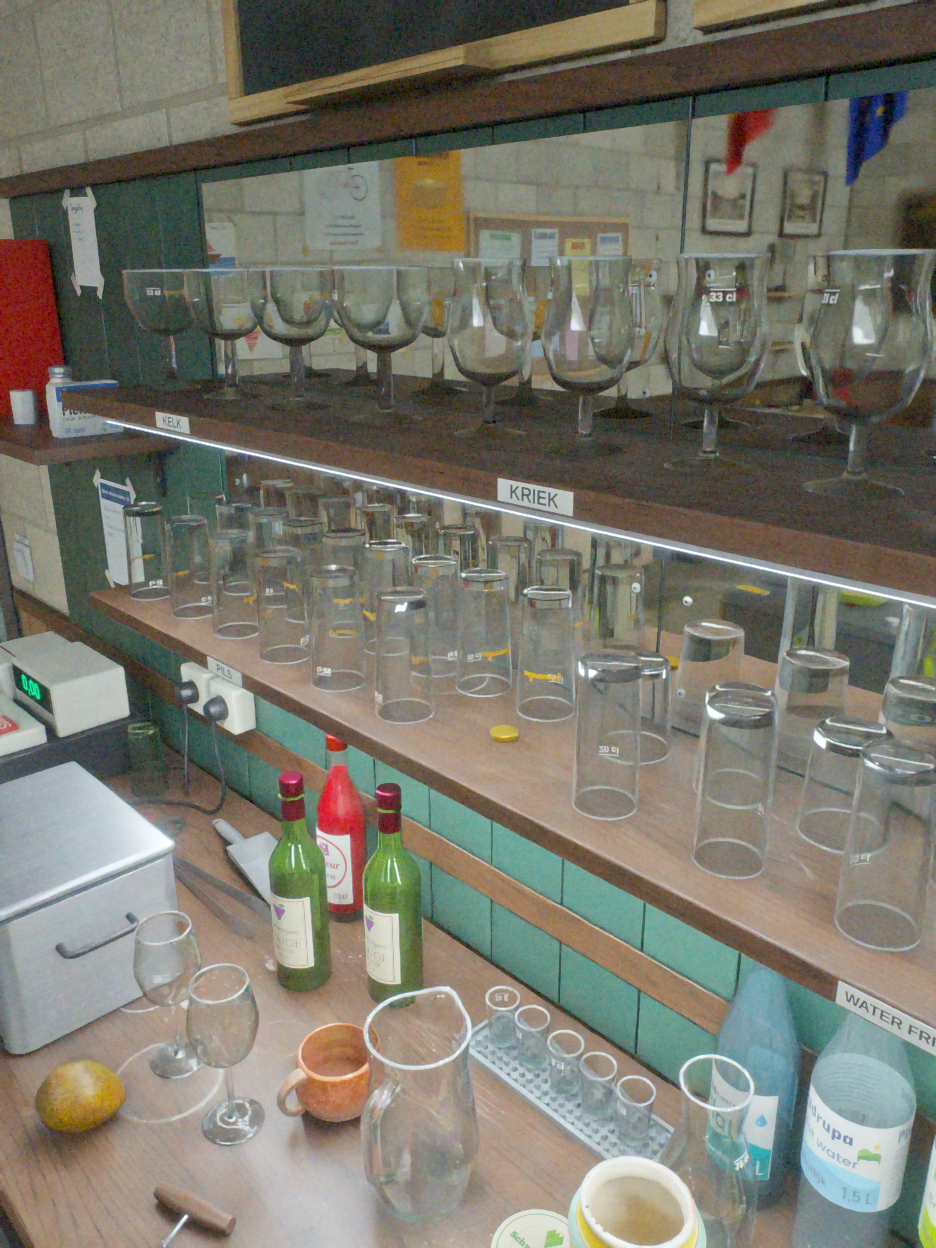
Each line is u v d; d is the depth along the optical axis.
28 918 1.180
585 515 0.750
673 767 0.966
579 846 0.840
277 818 1.775
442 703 1.113
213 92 1.425
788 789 0.923
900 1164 0.886
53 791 1.422
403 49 1.119
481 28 1.031
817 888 0.775
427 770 0.974
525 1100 1.151
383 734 1.039
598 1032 1.267
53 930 1.207
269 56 1.294
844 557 0.606
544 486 0.774
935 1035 0.635
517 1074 1.186
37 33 1.771
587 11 0.936
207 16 1.391
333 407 1.214
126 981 1.296
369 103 1.193
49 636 2.089
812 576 0.638
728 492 0.733
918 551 0.576
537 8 0.975
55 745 1.810
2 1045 1.227
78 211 1.770
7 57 1.881
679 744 1.013
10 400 1.900
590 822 0.870
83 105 1.708
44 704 1.840
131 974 1.299
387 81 1.079
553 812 0.887
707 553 0.692
